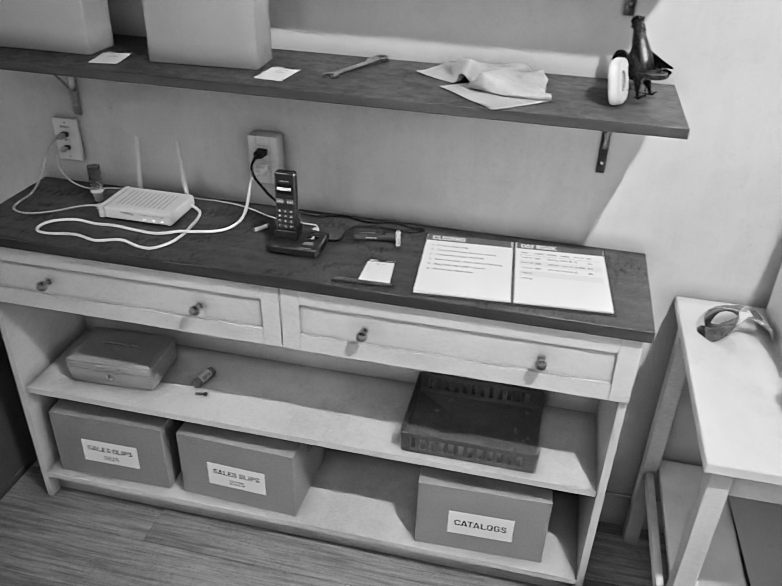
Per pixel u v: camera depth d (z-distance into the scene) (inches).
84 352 81.17
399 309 63.66
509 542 77.37
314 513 82.74
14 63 61.56
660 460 78.72
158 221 71.36
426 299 61.89
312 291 63.99
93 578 79.11
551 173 68.50
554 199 69.68
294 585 79.21
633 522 83.84
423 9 63.77
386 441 75.47
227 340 86.62
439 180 71.27
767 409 57.25
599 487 69.57
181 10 60.17
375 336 66.02
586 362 62.54
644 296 63.42
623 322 59.81
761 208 65.87
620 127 53.34
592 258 68.18
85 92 74.96
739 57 60.22
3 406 85.93
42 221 71.70
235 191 76.86
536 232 71.74
